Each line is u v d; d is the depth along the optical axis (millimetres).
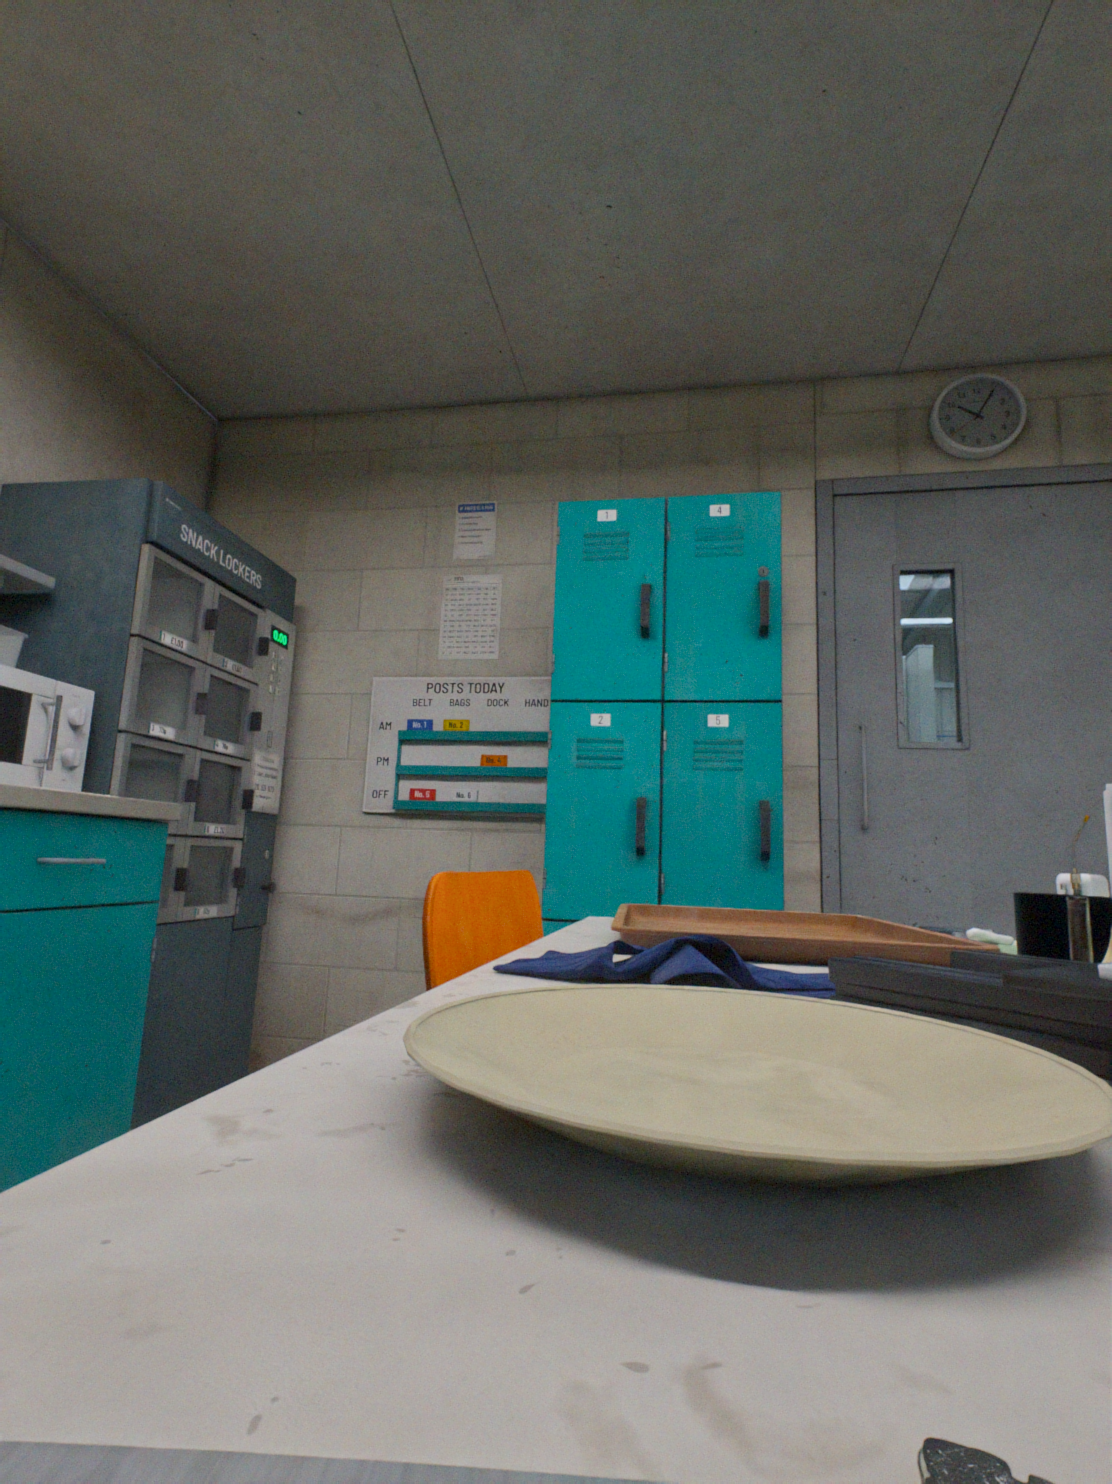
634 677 2045
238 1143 198
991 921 2217
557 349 2466
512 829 2501
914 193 1872
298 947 2564
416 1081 257
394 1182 177
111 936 1602
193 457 2827
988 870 2240
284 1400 107
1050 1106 209
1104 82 1615
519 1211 165
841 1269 148
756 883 1906
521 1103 170
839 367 2505
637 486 2618
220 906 2230
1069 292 2168
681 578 2067
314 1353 117
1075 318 2265
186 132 1794
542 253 2086
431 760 2575
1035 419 2422
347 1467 67
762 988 463
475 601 2653
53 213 2041
